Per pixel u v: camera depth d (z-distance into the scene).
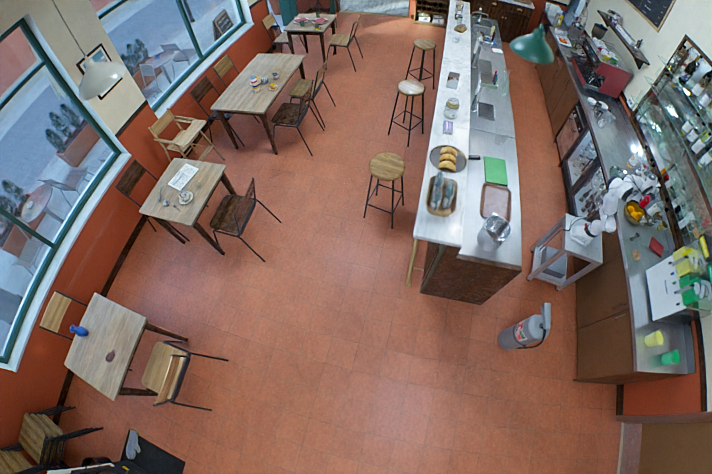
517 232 2.109
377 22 5.698
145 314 2.677
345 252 3.034
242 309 2.736
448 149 2.182
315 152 3.722
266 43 4.863
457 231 1.888
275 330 2.643
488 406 2.290
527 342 2.145
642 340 1.659
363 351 2.555
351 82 4.493
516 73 4.755
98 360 1.745
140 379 2.349
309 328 2.656
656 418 1.639
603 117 2.860
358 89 4.392
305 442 2.169
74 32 1.679
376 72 4.639
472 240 2.080
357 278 2.896
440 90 2.636
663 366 1.547
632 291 1.847
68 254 2.217
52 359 2.033
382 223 3.198
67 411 2.083
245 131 3.963
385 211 2.983
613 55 2.719
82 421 2.061
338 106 4.182
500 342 2.525
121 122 2.561
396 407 2.316
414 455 2.115
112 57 2.185
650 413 1.731
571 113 3.361
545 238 2.724
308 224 3.199
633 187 1.643
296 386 2.401
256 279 2.890
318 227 3.179
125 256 2.991
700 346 1.446
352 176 3.519
